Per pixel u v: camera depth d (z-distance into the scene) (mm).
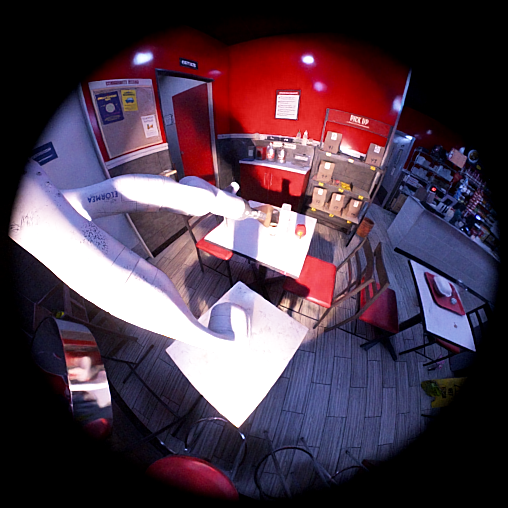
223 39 756
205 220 2300
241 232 893
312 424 633
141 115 813
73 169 591
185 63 763
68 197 113
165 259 1690
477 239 974
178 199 241
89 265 102
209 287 1452
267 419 682
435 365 670
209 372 426
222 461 444
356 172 1543
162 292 167
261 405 756
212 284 1479
